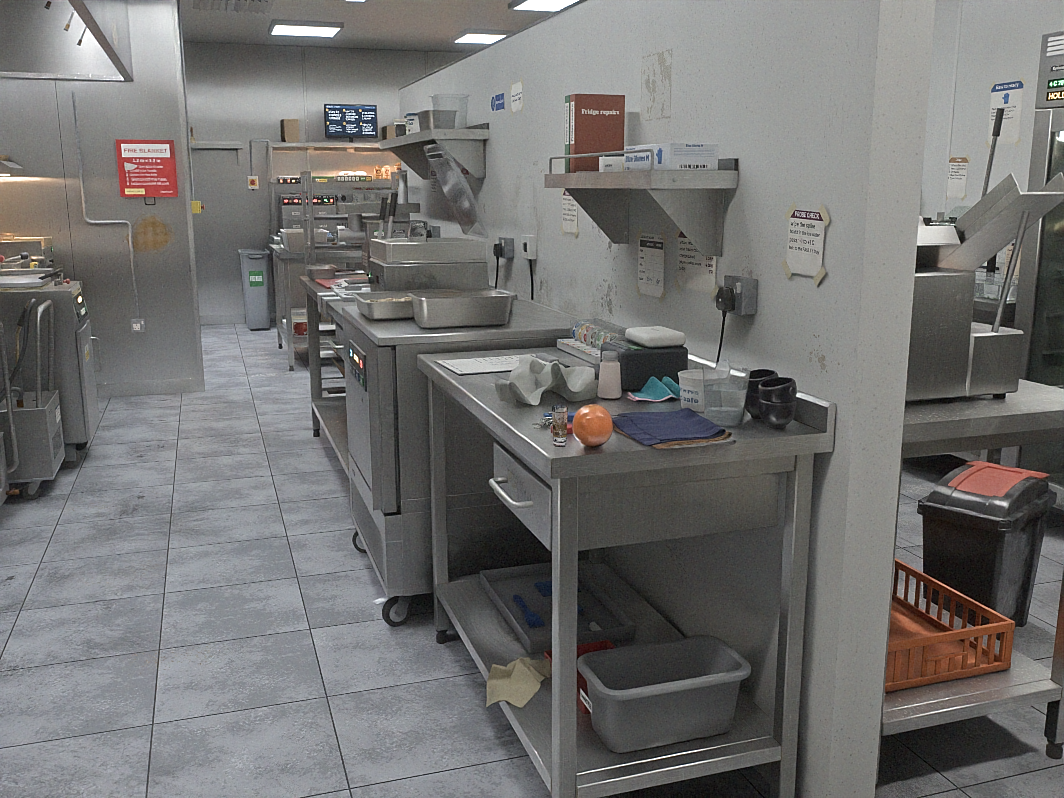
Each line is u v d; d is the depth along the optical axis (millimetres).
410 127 4819
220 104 9738
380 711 2677
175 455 5225
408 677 2861
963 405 2236
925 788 2329
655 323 2775
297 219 9674
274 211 9706
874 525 2013
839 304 1960
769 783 2348
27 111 6178
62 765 2431
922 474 4844
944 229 2227
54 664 2945
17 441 4377
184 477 4830
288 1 7494
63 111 6240
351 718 2642
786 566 2081
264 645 3063
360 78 10101
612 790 2030
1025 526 3031
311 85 9967
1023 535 3035
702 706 2144
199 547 3894
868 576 2034
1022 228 2147
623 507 1962
